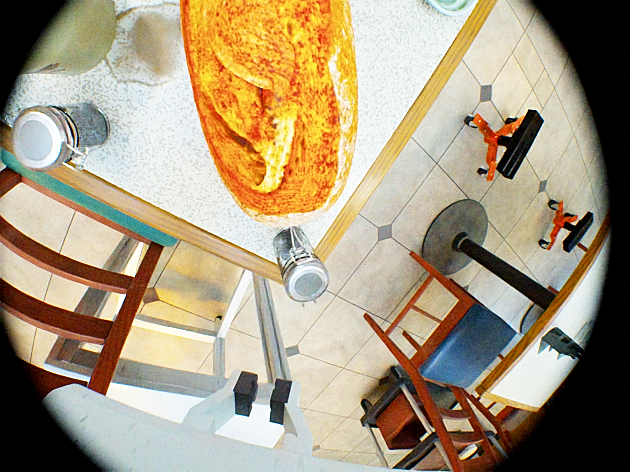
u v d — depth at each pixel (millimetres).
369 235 1317
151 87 261
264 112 200
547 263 1828
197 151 295
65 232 972
